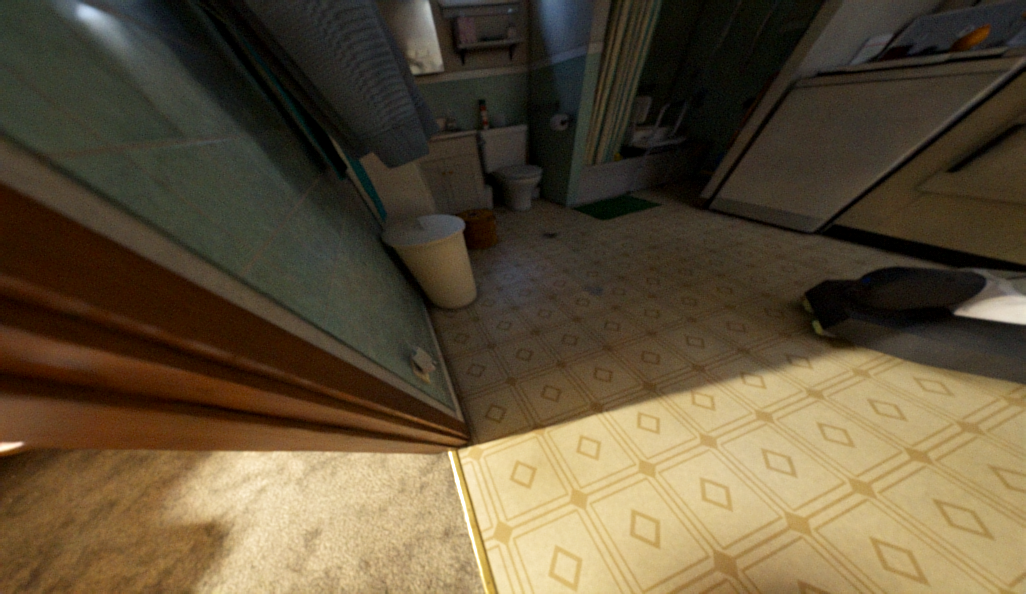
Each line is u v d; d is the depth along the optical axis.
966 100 0.942
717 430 0.731
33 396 0.110
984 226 1.039
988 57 0.961
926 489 0.586
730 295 1.166
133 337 0.125
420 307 1.153
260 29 0.275
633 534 0.580
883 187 1.213
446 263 1.003
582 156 1.956
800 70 1.270
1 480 0.844
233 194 0.245
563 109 1.798
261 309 0.215
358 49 0.258
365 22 0.249
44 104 0.131
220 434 0.192
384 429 0.359
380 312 0.522
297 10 0.226
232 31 0.477
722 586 0.508
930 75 0.980
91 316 0.109
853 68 1.107
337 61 0.258
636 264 1.452
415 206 1.142
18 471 0.863
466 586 0.544
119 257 0.125
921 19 1.196
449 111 1.979
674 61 2.213
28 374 0.109
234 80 0.377
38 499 0.783
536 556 0.569
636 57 1.640
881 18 1.186
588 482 0.667
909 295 0.747
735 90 2.008
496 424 0.814
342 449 0.373
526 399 0.871
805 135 1.328
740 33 1.849
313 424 0.256
